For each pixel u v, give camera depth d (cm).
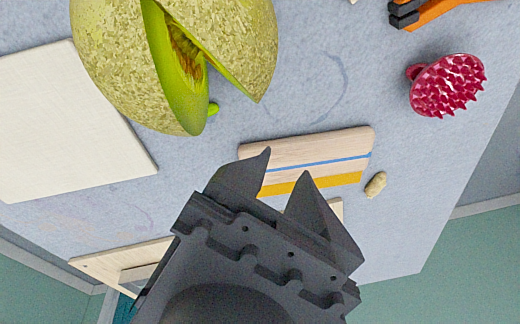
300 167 38.5
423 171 46.2
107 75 14.1
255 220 9.3
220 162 39.8
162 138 35.6
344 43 28.8
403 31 28.4
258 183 11.9
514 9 27.6
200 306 8.7
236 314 8.5
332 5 25.9
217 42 13.4
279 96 32.7
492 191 213.9
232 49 14.1
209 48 13.3
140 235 51.8
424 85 28.1
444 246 207.3
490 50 30.9
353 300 10.1
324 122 36.3
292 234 10.2
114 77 14.0
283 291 9.5
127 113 17.0
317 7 25.9
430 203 54.0
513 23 28.8
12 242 199.3
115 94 15.2
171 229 8.9
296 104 33.8
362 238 61.9
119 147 34.4
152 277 13.1
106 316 240.7
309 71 30.7
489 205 219.3
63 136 32.3
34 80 27.1
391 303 190.2
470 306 176.3
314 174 39.9
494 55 31.4
